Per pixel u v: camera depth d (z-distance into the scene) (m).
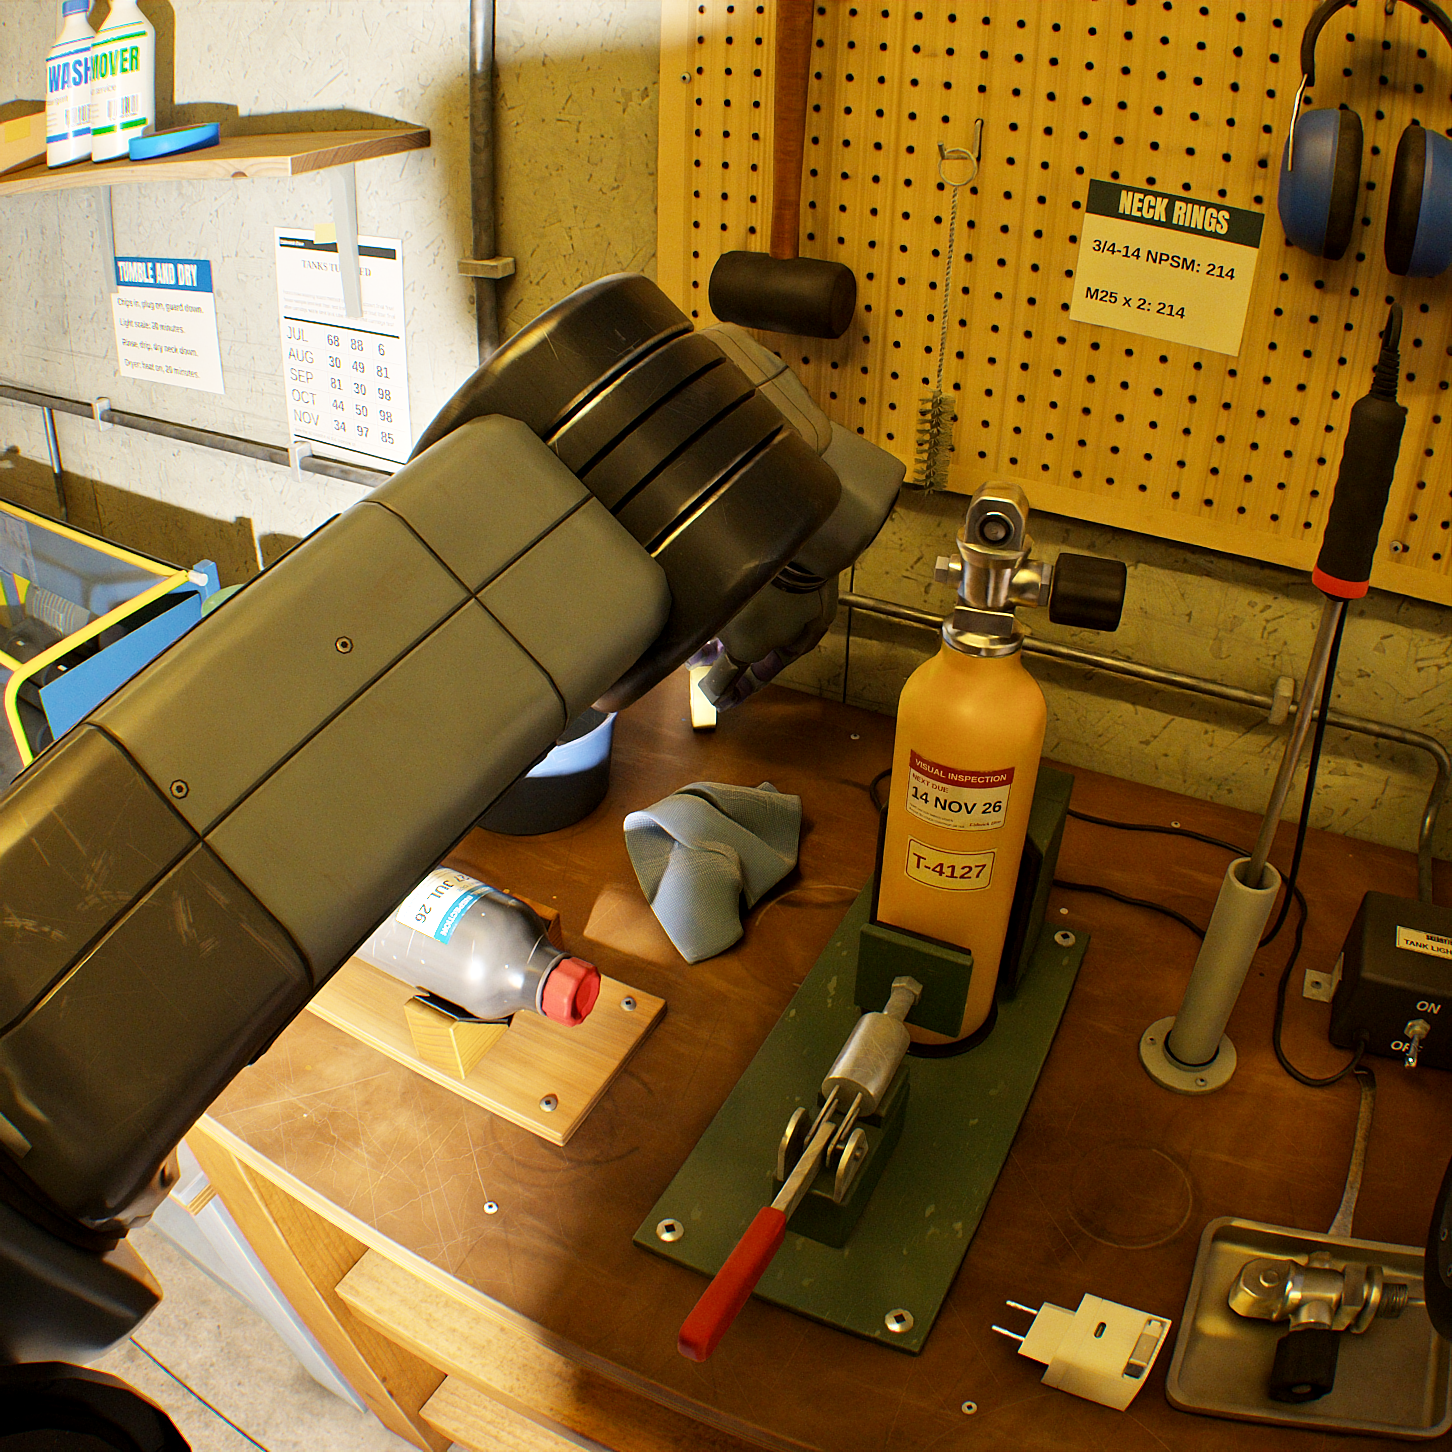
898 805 0.638
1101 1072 0.698
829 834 0.907
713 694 0.910
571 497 0.298
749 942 0.797
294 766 0.233
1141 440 0.833
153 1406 0.163
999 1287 0.556
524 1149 0.626
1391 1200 0.588
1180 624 0.908
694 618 0.309
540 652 0.276
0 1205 0.156
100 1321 0.176
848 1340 0.525
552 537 0.290
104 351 1.361
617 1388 0.802
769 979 0.766
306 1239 0.809
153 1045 0.191
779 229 0.819
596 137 0.935
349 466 1.230
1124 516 0.864
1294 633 0.869
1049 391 0.847
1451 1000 0.651
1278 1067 0.696
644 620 0.298
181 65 1.095
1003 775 0.600
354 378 1.168
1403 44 0.630
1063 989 0.754
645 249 0.963
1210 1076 0.685
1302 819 0.647
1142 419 0.826
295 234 1.121
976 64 0.761
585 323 0.308
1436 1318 0.293
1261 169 0.712
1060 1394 0.492
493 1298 0.531
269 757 0.230
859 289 0.874
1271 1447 0.445
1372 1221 0.575
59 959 0.186
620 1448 0.747
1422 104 0.643
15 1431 0.131
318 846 0.229
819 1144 0.542
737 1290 0.452
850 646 1.051
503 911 0.664
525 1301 0.532
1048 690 0.985
